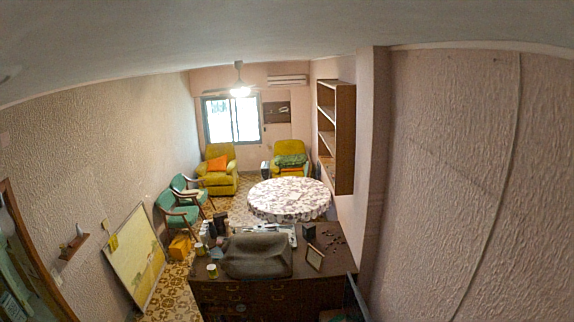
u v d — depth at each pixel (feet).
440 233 3.477
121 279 7.675
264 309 7.087
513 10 0.850
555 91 1.275
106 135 8.156
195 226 14.402
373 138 5.421
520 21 0.986
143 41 2.203
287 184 13.411
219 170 17.982
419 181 4.178
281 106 19.712
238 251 6.879
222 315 7.612
